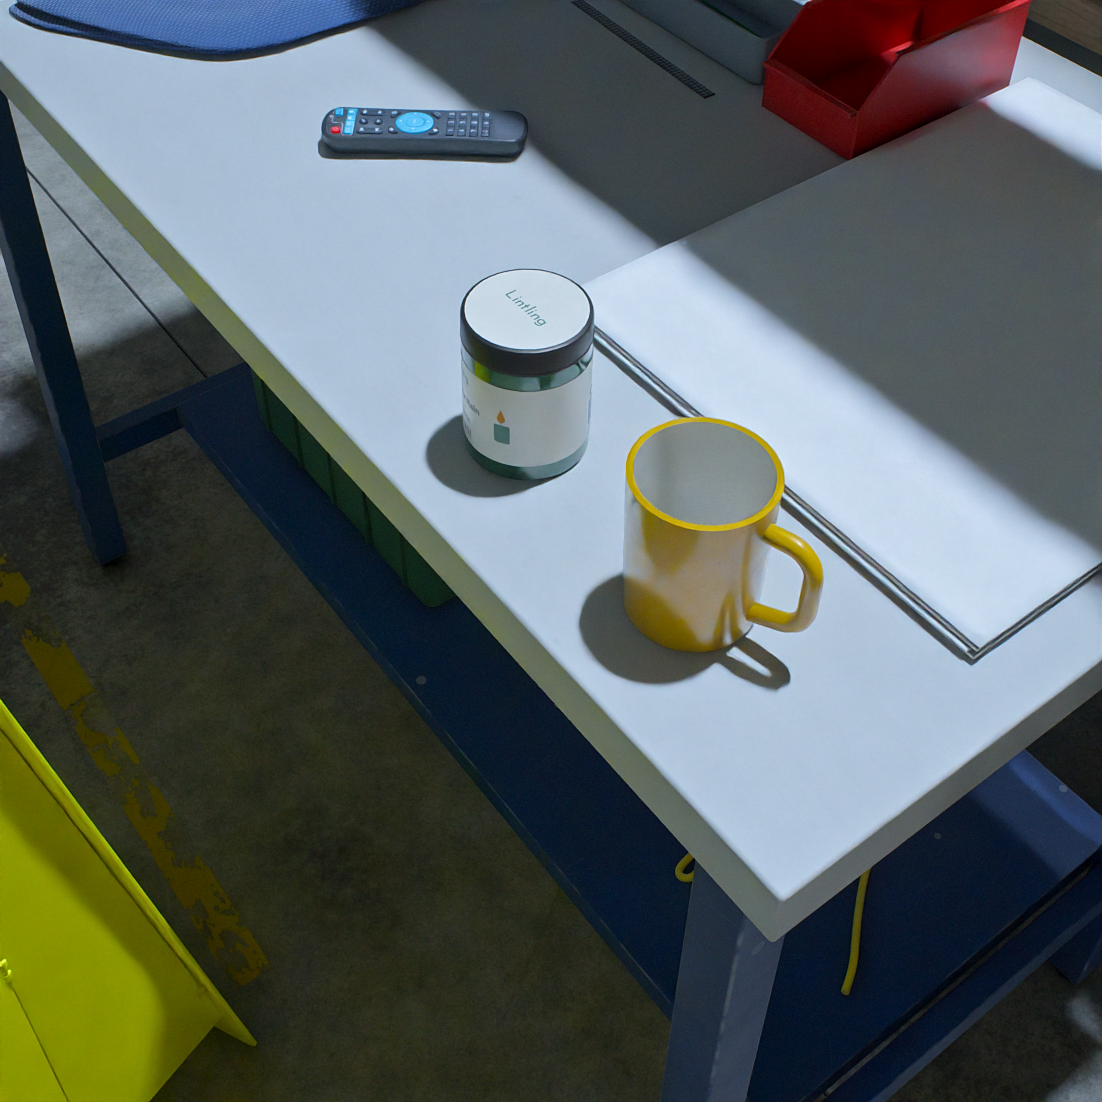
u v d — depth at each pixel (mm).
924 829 1526
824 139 1141
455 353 961
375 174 1109
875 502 851
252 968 1651
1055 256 1024
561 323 827
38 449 2243
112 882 1236
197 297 1044
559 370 823
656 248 1046
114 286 2533
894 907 1462
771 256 1020
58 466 2217
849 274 1006
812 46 1179
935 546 827
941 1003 1402
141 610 2019
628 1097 1554
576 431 867
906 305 982
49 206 2700
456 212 1075
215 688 1927
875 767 737
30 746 1046
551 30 1271
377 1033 1600
